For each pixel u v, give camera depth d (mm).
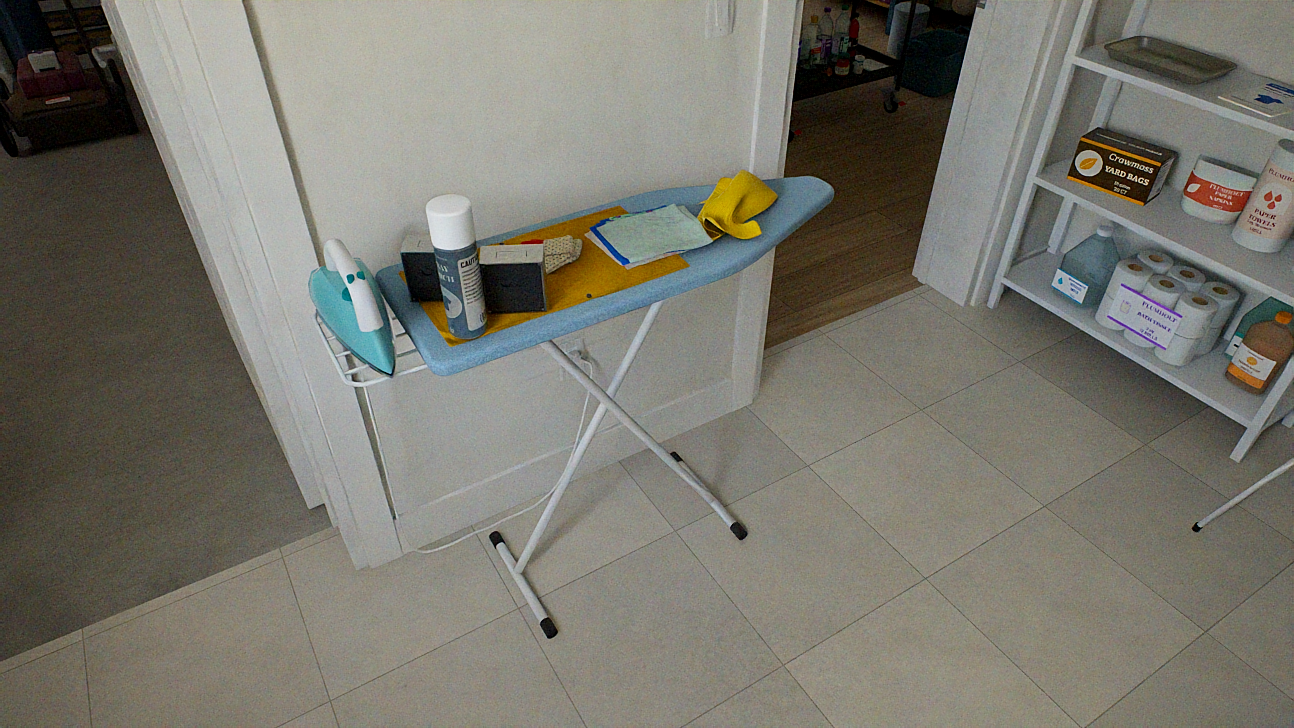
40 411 2542
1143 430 2480
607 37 1649
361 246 1614
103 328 2870
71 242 3312
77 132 3957
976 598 2024
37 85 3941
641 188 1902
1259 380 2357
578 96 1686
